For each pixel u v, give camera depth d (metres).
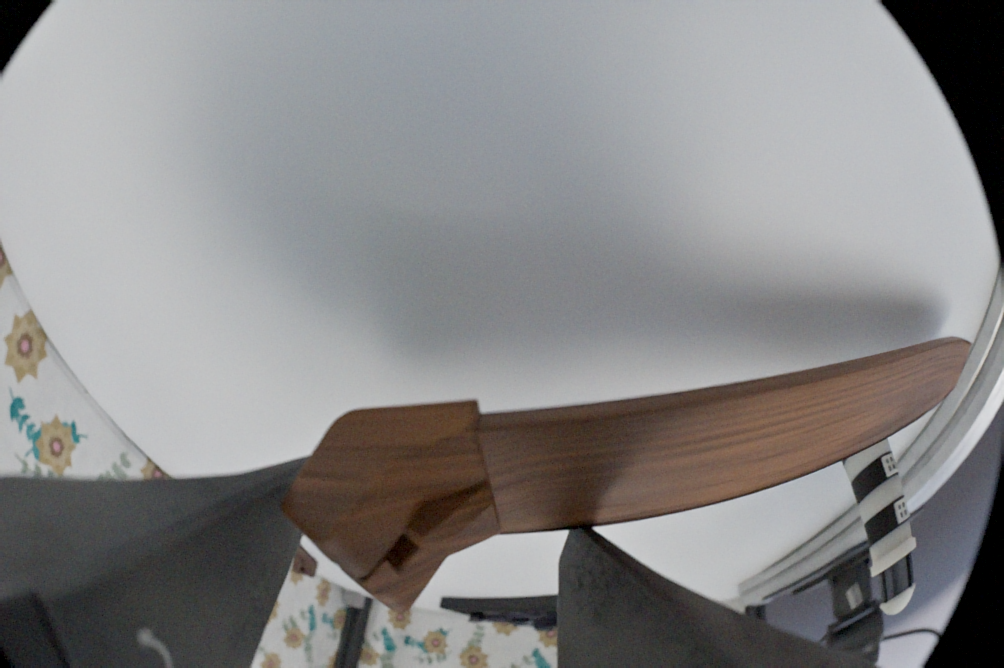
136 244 0.086
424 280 0.087
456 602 0.441
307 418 0.143
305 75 0.052
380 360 0.110
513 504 0.073
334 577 0.556
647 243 0.070
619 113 0.052
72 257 0.093
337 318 0.100
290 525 0.058
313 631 0.552
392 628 0.677
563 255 0.077
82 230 0.081
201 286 0.098
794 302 0.069
